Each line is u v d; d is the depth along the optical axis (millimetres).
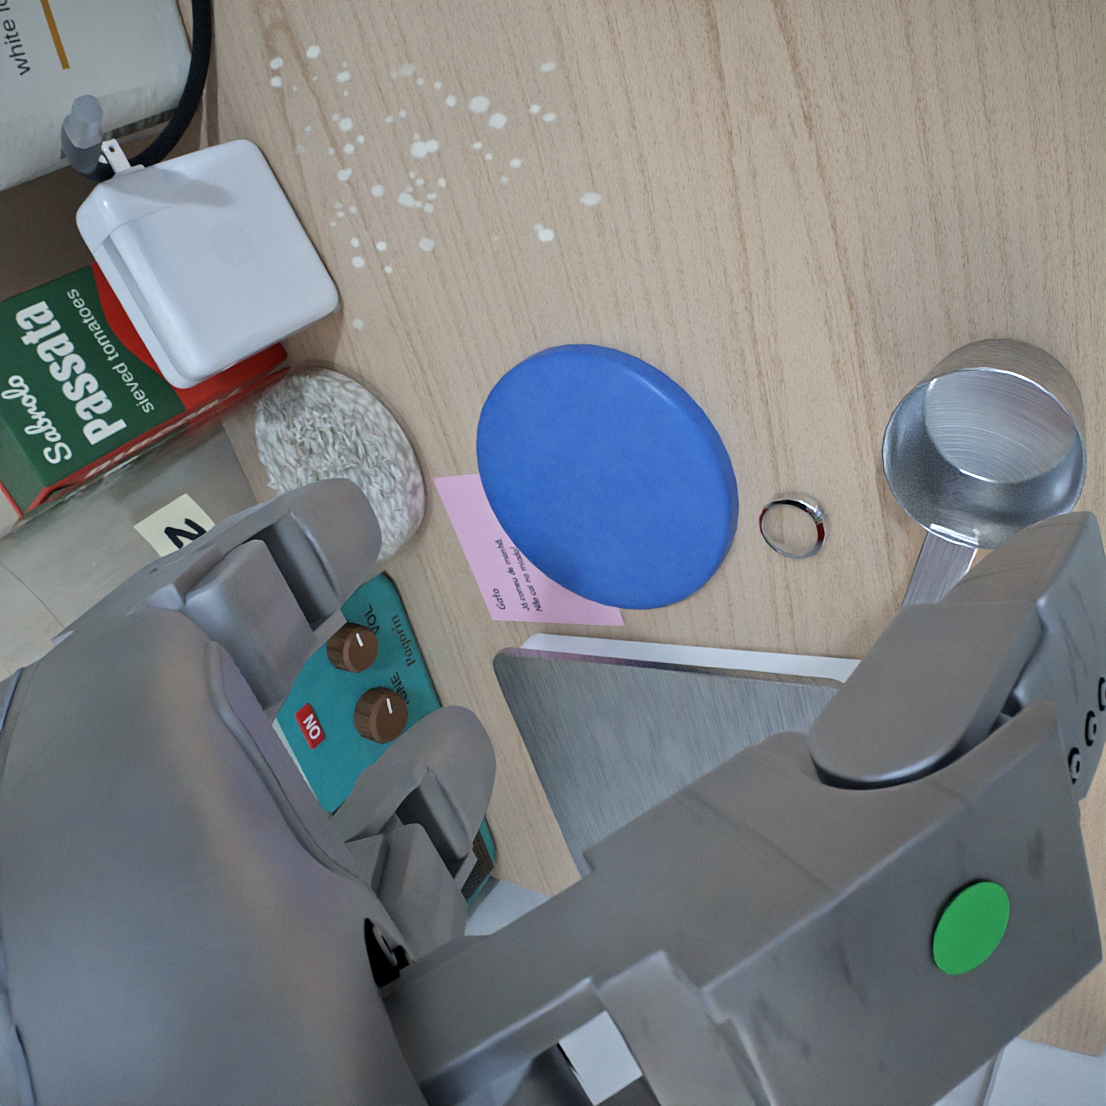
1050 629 82
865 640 322
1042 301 230
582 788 427
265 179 348
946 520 252
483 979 66
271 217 348
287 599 141
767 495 313
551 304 319
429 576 444
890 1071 64
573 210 294
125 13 312
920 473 259
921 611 89
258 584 132
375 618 447
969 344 243
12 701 82
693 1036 64
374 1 289
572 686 389
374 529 183
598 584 364
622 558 349
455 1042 61
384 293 360
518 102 283
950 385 256
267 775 81
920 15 208
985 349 232
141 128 336
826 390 280
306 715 414
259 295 339
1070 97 199
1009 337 240
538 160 291
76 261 416
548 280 314
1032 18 194
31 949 53
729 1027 60
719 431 310
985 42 203
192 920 55
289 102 332
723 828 71
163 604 119
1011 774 63
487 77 283
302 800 91
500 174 301
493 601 426
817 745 76
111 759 67
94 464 342
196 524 315
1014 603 82
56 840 60
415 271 345
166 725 72
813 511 303
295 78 325
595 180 284
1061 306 227
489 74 282
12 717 78
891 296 252
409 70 297
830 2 218
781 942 58
